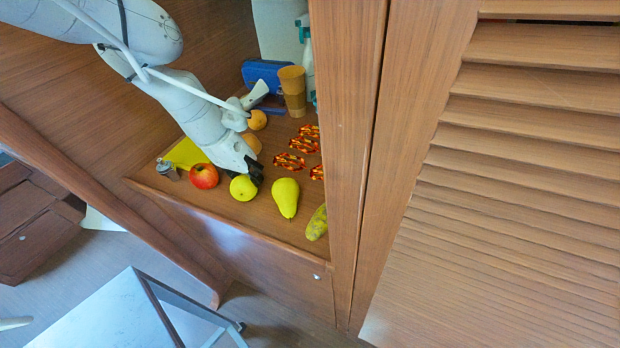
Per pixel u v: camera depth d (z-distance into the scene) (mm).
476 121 152
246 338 1152
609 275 197
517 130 145
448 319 413
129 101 631
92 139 579
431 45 132
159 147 740
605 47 109
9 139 452
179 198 613
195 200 604
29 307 1346
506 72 135
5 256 1367
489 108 151
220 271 1208
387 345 829
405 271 353
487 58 125
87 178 580
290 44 997
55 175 525
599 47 110
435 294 366
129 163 671
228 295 1293
